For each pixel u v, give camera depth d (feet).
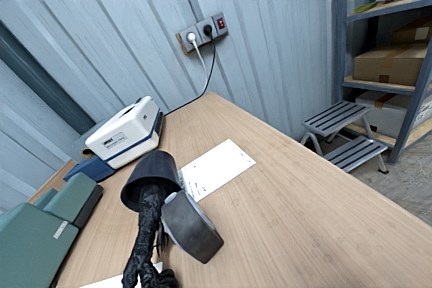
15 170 1.249
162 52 2.240
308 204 0.508
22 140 1.460
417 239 0.324
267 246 0.462
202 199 0.729
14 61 1.630
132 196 0.689
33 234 0.669
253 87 2.942
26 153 1.402
